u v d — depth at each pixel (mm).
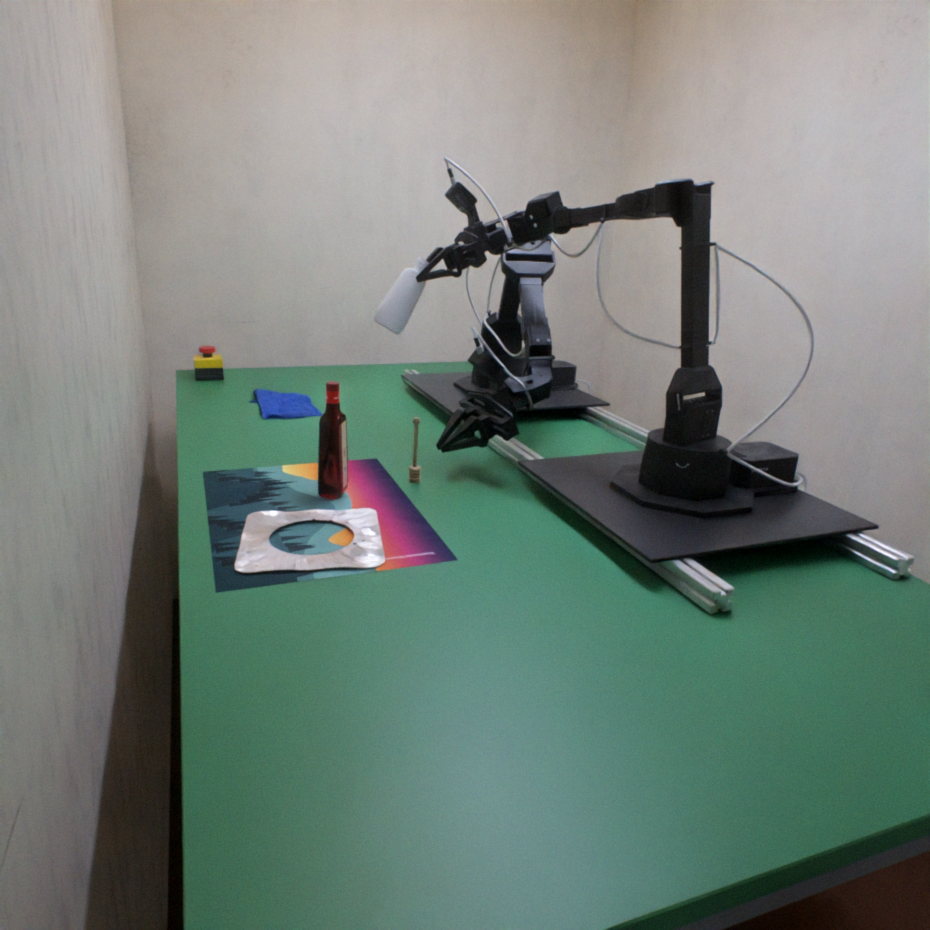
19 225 553
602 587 863
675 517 988
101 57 1361
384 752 582
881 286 1506
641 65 2211
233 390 1718
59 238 729
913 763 597
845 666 727
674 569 867
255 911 446
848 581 906
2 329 477
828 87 1589
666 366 2210
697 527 958
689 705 657
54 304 672
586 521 1053
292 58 1923
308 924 439
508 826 517
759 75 1772
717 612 815
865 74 1502
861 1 1498
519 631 763
